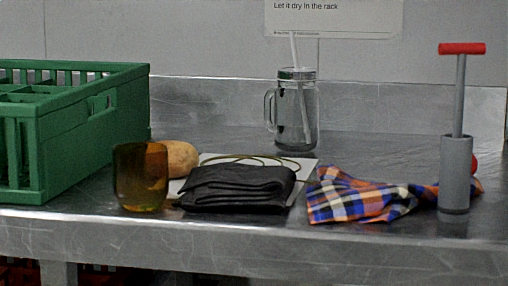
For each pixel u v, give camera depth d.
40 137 1.212
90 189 1.312
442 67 1.721
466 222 1.157
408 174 1.413
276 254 1.069
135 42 1.844
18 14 1.886
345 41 1.750
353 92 1.746
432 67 1.725
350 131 1.759
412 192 1.191
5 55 1.913
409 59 1.731
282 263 1.070
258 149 1.591
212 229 1.081
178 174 1.346
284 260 1.069
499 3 1.673
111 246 1.114
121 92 1.519
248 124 1.806
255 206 1.179
